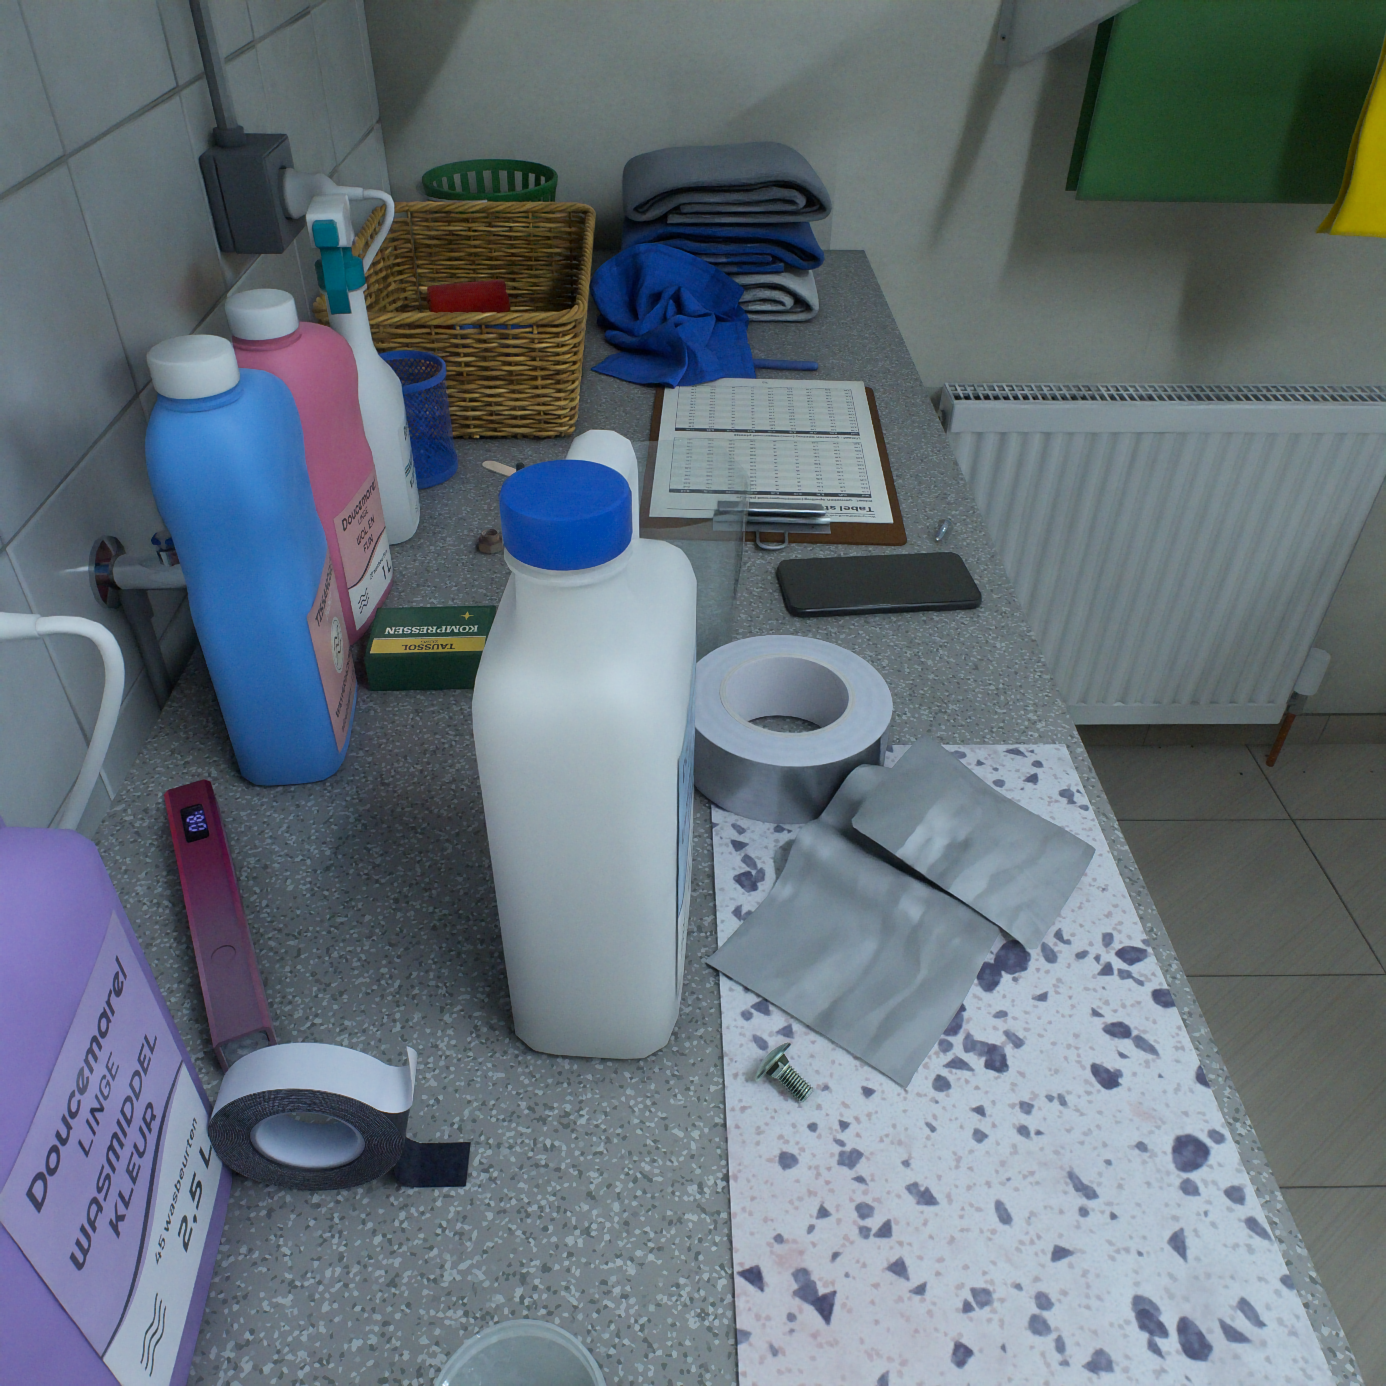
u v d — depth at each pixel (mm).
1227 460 1672
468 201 1319
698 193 1273
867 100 1456
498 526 967
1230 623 1856
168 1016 449
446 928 625
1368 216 1208
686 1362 453
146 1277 407
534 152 1487
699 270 1308
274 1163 491
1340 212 1206
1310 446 1666
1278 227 1565
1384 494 1828
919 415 1151
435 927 625
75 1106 359
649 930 500
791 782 666
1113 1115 538
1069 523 1739
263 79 1031
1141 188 1354
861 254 1555
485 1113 537
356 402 788
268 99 1043
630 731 428
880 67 1433
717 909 635
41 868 361
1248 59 1273
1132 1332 462
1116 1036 573
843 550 943
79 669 704
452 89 1439
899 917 608
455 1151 522
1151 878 1879
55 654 676
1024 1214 500
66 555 689
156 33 813
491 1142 526
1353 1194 1456
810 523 966
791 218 1288
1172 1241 491
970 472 1682
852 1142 526
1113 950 615
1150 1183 512
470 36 1403
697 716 691
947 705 784
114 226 750
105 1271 375
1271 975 1729
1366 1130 1526
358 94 1352
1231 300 1626
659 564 494
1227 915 1818
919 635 849
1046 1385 446
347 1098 463
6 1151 319
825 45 1417
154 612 807
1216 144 1327
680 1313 468
